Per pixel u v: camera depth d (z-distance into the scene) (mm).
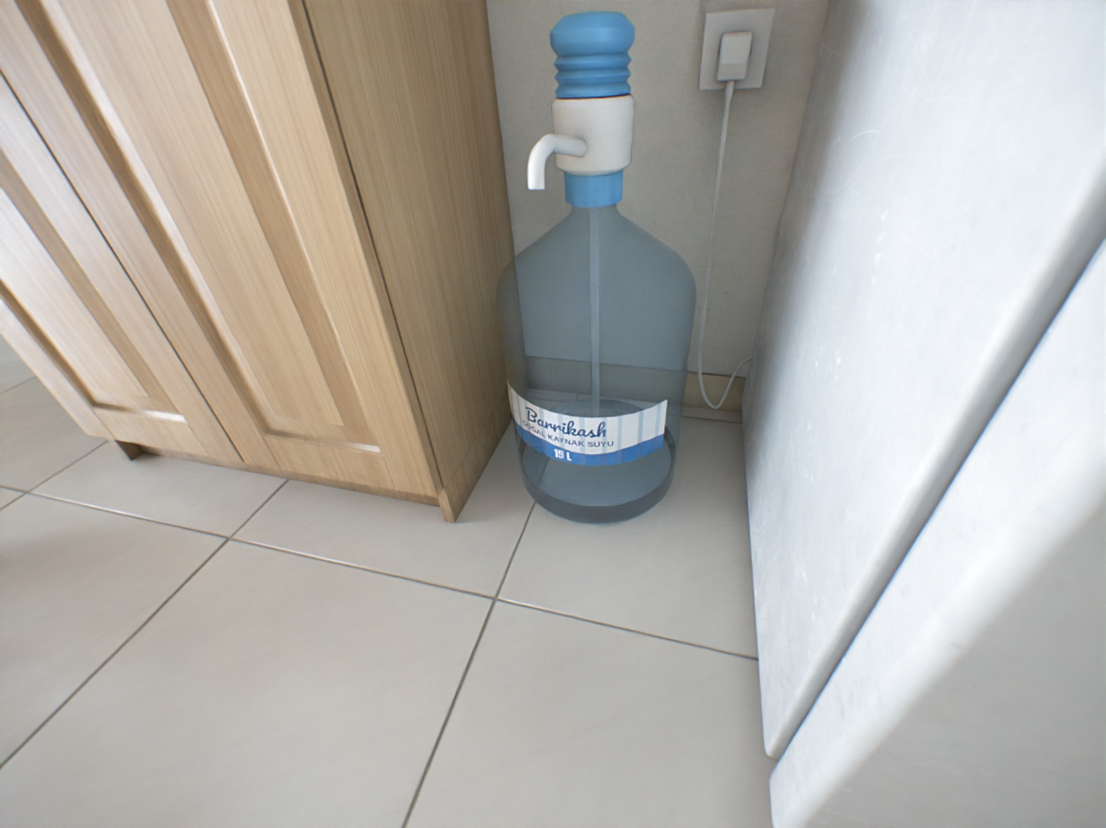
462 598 642
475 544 713
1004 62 204
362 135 450
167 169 475
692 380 924
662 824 446
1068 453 149
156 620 639
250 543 736
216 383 659
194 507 801
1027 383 168
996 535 175
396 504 785
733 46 571
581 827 447
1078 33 164
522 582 658
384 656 584
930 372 233
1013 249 184
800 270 538
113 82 435
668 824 446
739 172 705
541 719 521
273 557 712
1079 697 199
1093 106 154
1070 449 148
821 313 433
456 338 681
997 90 206
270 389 638
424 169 555
